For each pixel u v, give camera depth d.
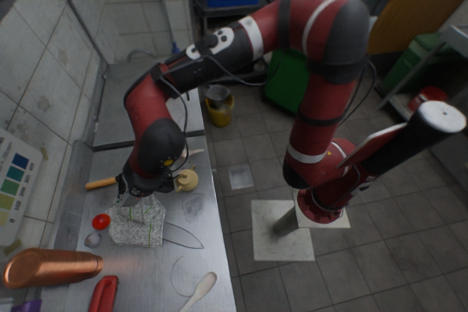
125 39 1.516
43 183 0.599
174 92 0.440
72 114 0.788
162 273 0.630
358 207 1.664
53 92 0.704
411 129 0.422
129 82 1.066
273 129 2.068
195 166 0.833
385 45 2.153
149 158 0.375
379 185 1.776
